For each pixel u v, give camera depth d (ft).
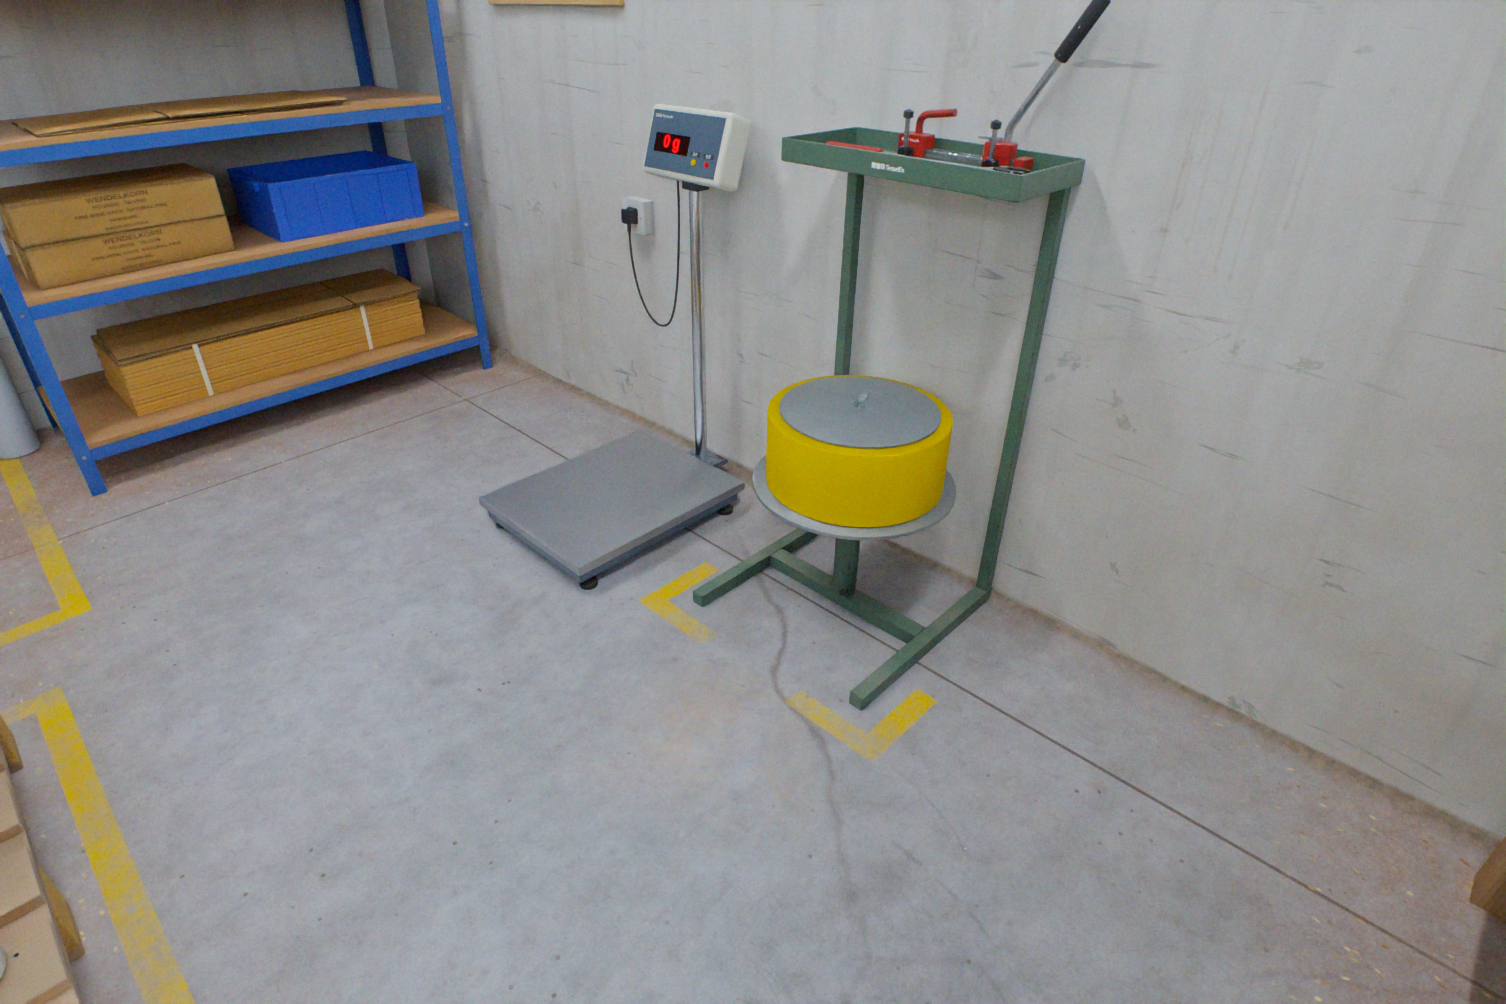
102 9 7.063
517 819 4.245
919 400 5.156
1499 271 3.331
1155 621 5.079
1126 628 5.242
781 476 4.953
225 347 7.499
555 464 7.431
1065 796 4.398
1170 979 3.551
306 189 7.433
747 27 5.560
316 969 3.551
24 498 6.844
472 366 9.337
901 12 4.761
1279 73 3.618
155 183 6.603
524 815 4.267
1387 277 3.619
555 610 5.690
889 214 5.339
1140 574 5.035
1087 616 5.416
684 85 6.157
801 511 4.920
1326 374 3.935
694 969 3.593
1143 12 3.904
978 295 5.109
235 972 3.525
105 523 6.534
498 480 7.180
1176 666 5.089
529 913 3.804
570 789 4.413
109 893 3.819
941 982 3.550
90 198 6.315
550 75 7.210
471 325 9.165
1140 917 3.803
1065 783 4.472
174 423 7.154
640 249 7.234
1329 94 3.519
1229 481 4.453
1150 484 4.779
